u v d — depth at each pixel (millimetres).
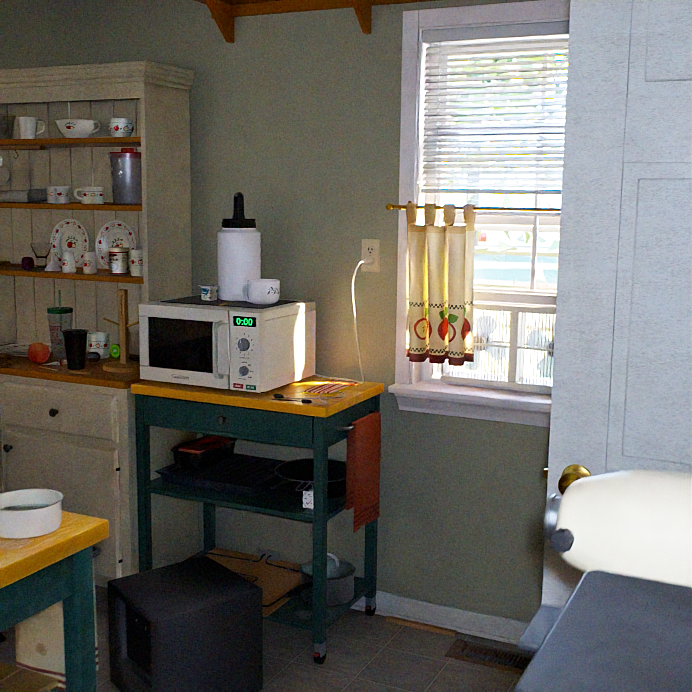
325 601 3016
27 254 3930
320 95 3265
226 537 3696
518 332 3124
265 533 3613
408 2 3071
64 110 3743
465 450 3208
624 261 1813
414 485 3309
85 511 3410
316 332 3398
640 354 1818
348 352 3352
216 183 3497
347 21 3185
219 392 3086
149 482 3267
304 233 3365
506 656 3111
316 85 3267
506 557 3195
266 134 3378
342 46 3205
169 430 3522
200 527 3745
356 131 3224
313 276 3372
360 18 3084
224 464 3378
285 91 3322
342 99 3231
